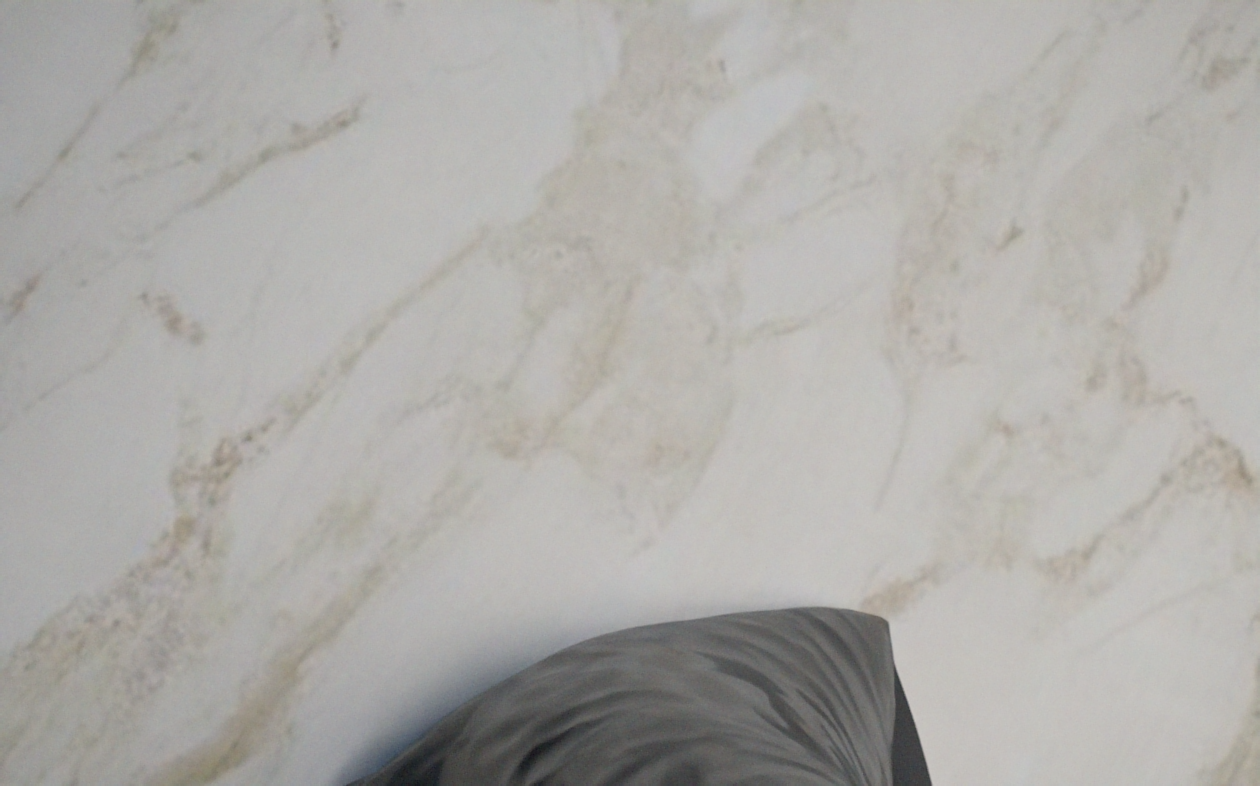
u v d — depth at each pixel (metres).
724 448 0.695
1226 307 0.704
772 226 0.709
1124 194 0.711
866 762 0.623
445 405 0.698
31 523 0.690
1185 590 0.687
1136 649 0.683
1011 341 0.702
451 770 0.632
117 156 0.713
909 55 0.720
